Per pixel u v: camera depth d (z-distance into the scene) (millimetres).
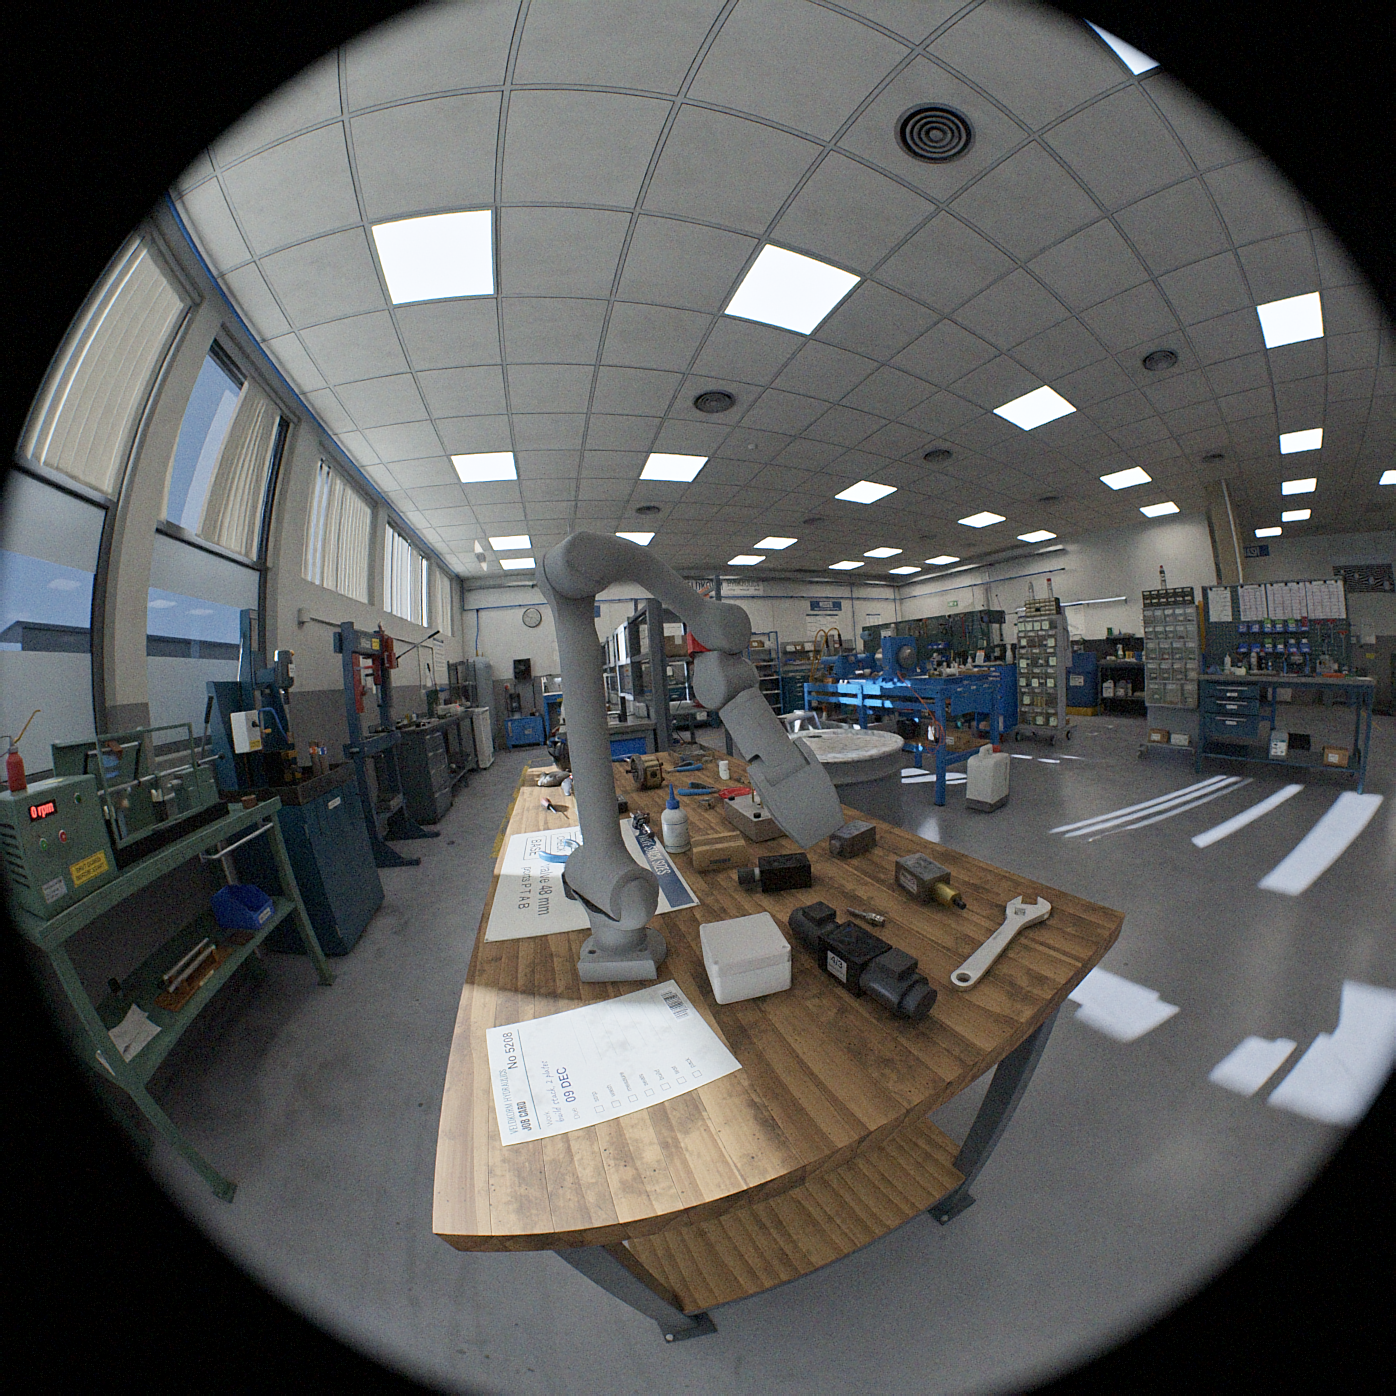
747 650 9210
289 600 1828
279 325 879
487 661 6898
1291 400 970
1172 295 916
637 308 1756
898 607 10810
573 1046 308
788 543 7095
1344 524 1952
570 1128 214
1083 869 1762
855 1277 317
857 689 3974
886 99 483
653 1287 195
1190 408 1838
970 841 2408
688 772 1397
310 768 1713
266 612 1664
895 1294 249
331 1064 710
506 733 6945
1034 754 4135
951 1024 299
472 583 7061
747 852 755
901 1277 290
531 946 470
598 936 436
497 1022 326
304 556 2020
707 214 1157
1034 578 7122
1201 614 2798
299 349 1120
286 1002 883
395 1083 751
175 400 498
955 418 2970
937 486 4543
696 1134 219
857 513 5622
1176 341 1246
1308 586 1529
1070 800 2705
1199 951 874
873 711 4880
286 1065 600
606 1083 267
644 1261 312
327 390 1555
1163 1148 302
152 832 438
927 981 331
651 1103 248
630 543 454
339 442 2123
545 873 683
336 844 1496
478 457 3042
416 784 3198
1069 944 356
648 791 1198
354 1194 304
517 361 1996
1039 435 3020
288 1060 625
